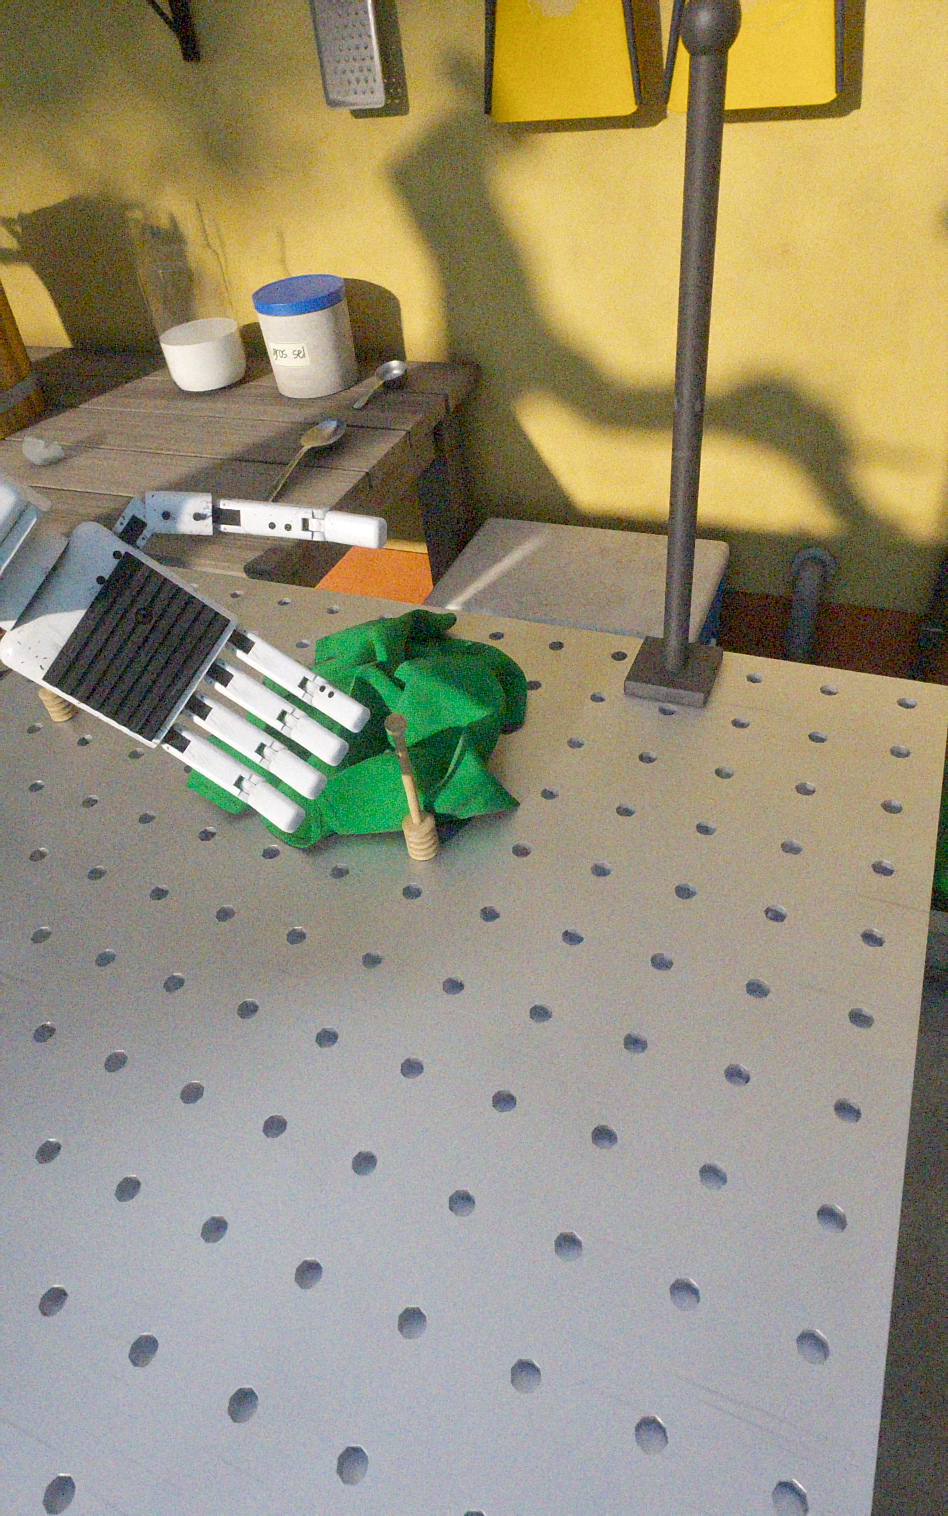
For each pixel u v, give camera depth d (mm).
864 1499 326
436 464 1395
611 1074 452
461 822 588
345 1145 441
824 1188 403
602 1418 351
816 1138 419
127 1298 401
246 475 1152
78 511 1127
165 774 654
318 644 732
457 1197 425
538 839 570
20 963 543
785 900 517
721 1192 406
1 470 403
